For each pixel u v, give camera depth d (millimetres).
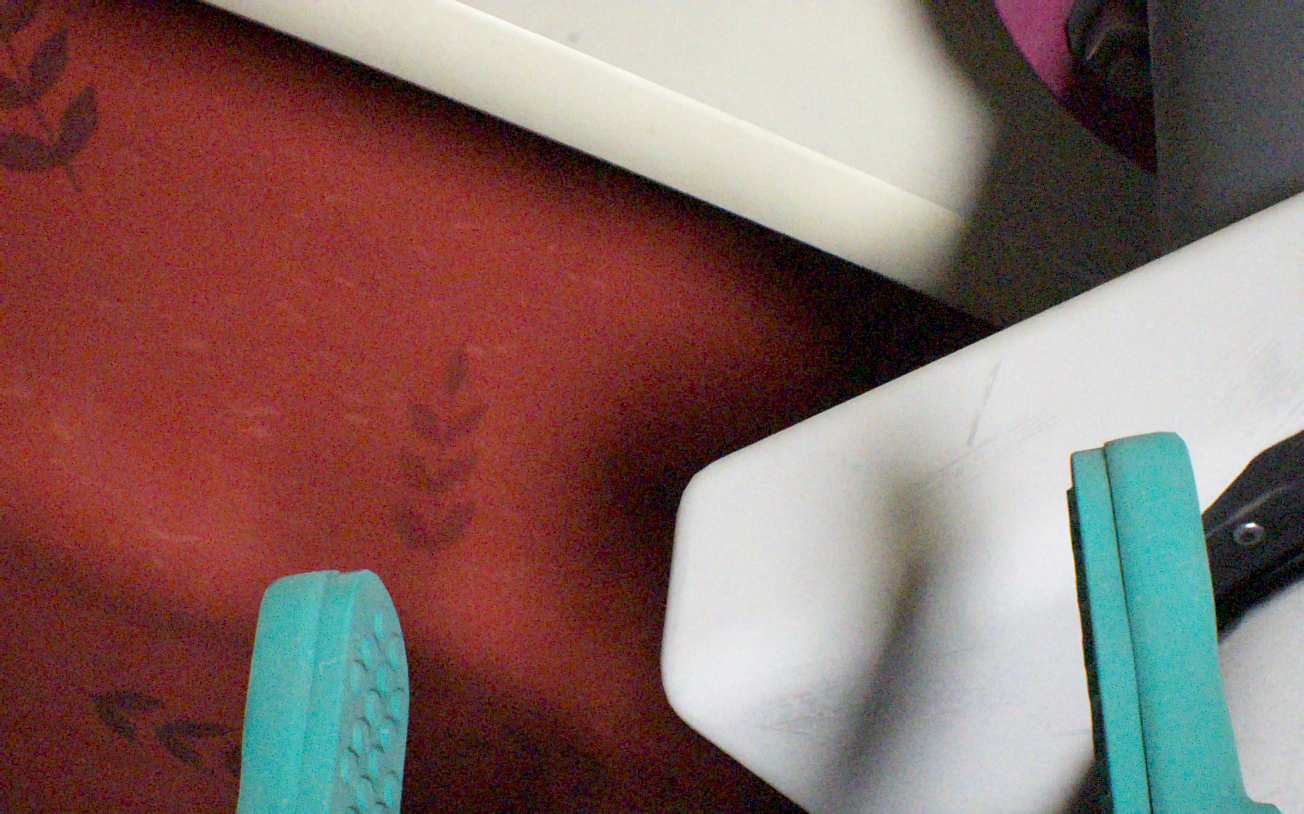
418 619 606
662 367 679
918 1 437
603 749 630
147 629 622
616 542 641
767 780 305
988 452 262
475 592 610
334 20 467
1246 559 237
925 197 486
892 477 274
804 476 288
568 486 643
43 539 587
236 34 667
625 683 620
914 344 711
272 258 633
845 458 283
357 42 472
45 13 654
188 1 669
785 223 500
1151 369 247
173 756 698
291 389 615
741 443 680
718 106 473
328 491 609
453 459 630
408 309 646
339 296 637
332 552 602
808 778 301
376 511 613
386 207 658
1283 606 227
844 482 281
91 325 595
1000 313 514
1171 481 166
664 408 672
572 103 478
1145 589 160
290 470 605
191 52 658
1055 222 485
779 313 711
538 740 640
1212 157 277
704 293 700
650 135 483
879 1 439
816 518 282
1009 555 254
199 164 637
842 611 271
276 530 597
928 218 490
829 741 291
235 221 633
